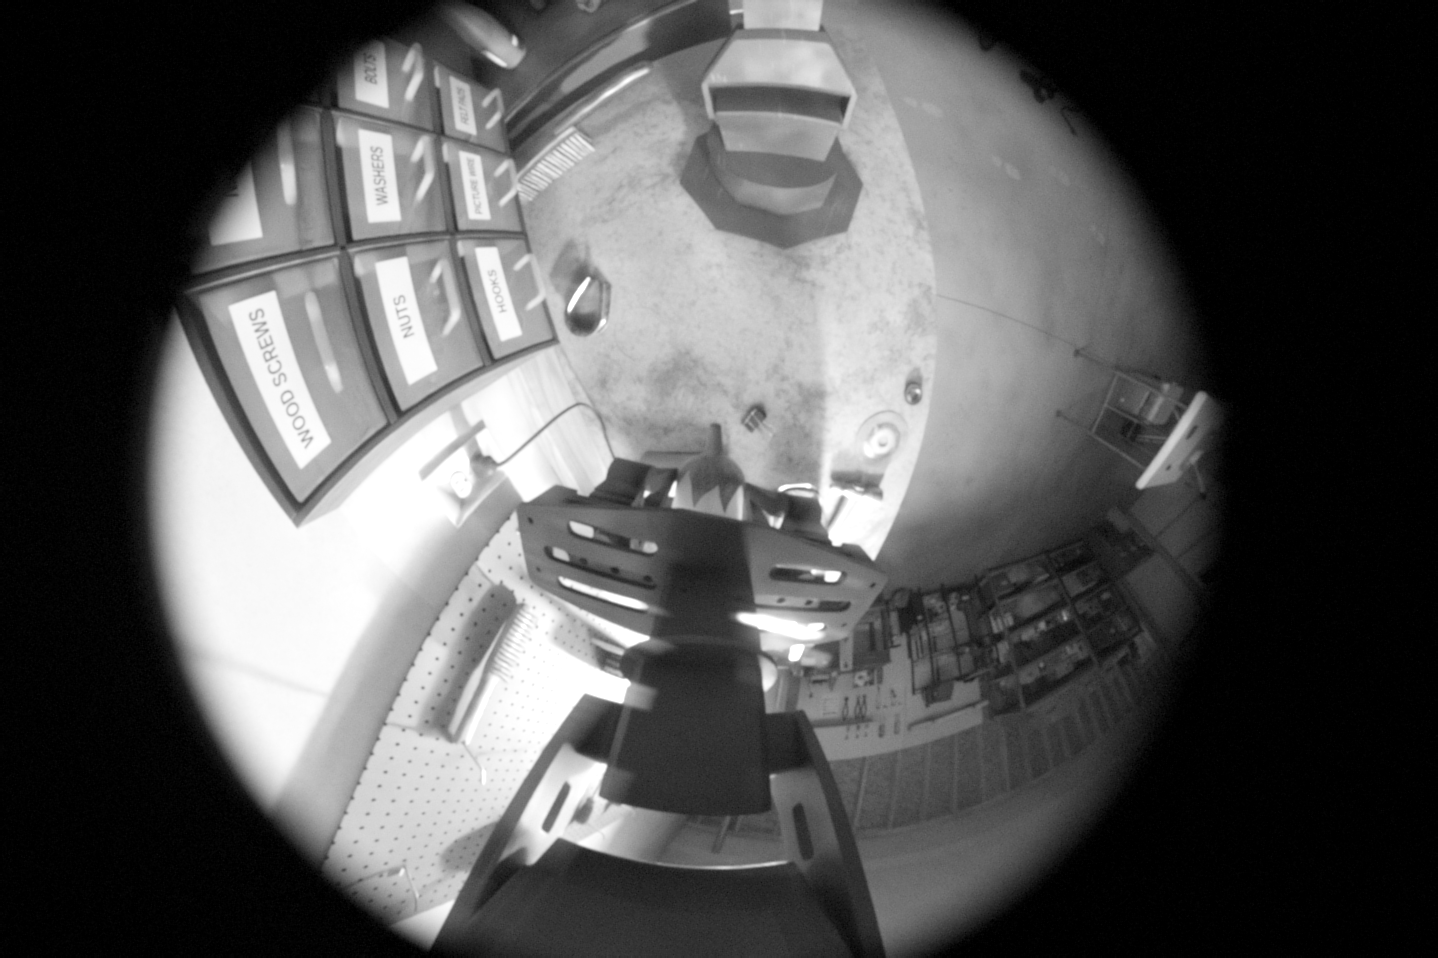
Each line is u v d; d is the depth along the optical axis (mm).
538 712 230
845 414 292
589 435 431
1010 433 623
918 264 123
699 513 71
